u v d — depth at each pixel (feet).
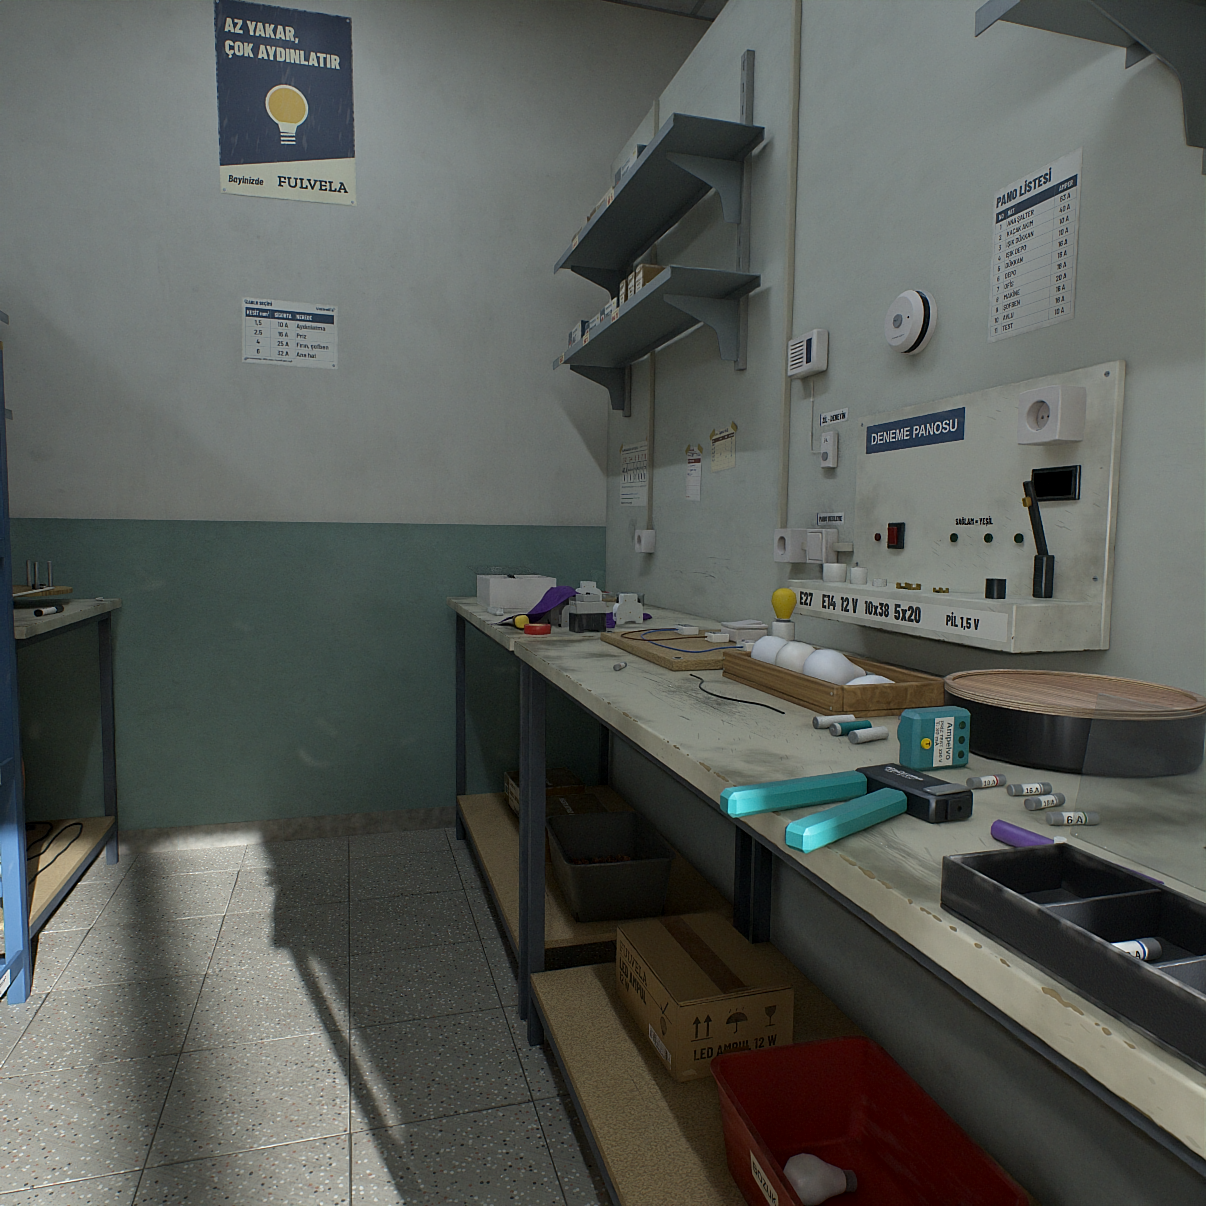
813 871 2.043
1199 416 3.156
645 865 6.581
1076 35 3.265
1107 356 3.535
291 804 9.675
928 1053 4.685
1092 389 3.554
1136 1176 3.441
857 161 5.244
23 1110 5.141
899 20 4.831
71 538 8.850
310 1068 5.585
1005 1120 4.134
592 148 10.035
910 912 1.689
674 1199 3.840
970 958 1.526
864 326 5.193
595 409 10.295
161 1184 4.574
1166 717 2.557
